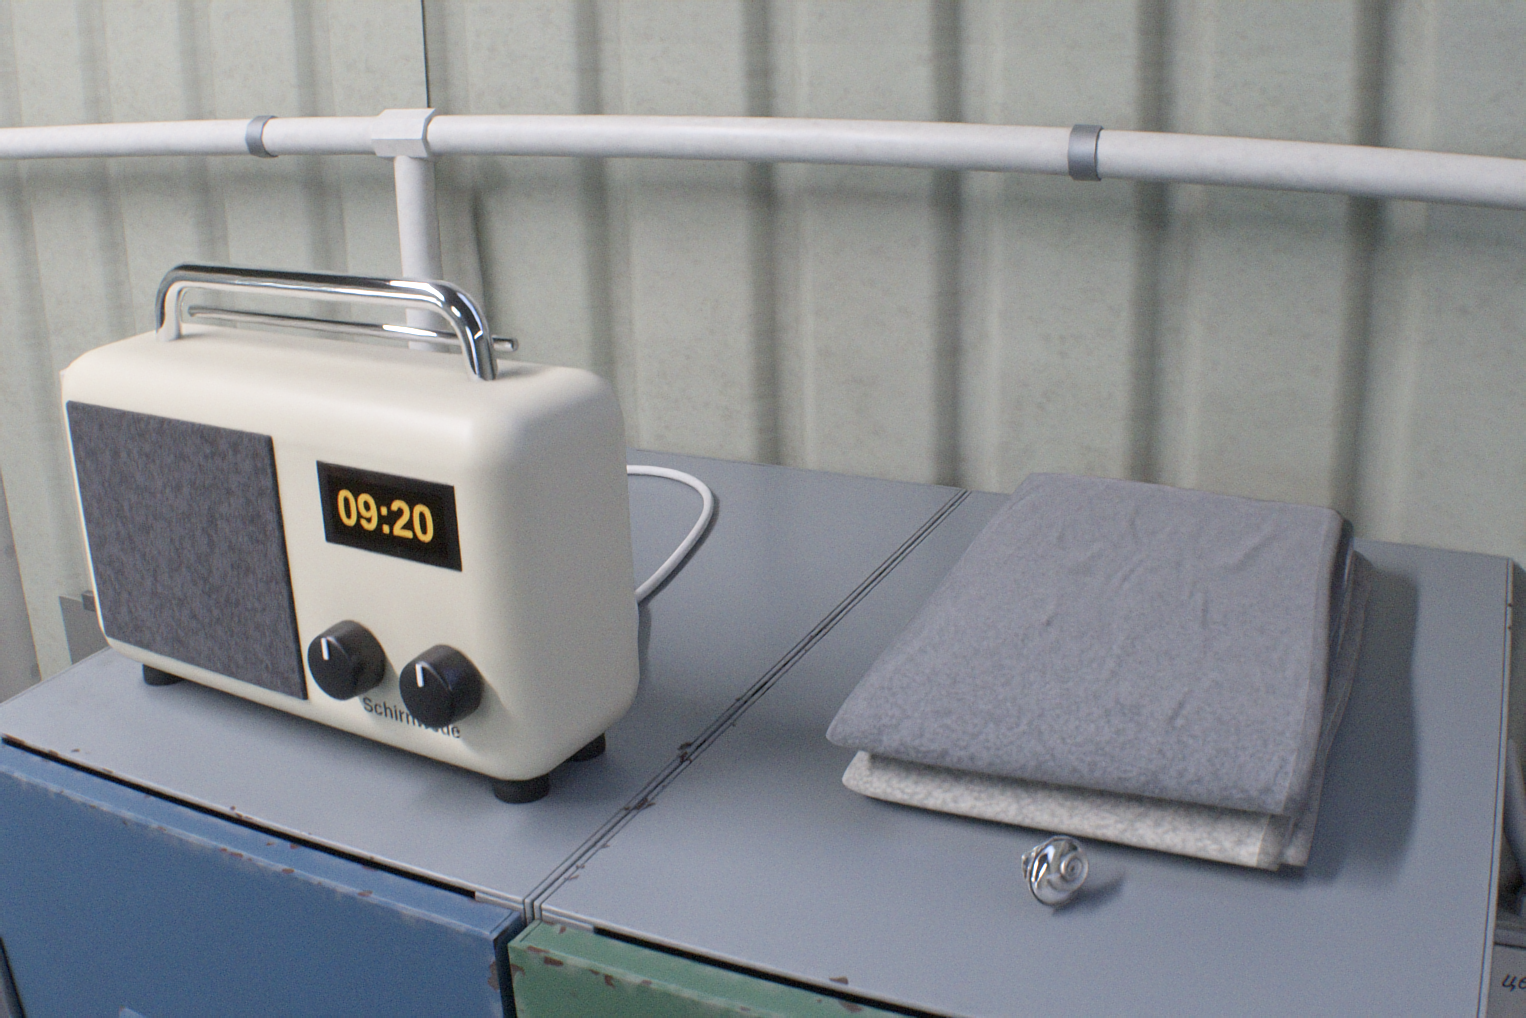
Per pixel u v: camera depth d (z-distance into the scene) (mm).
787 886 531
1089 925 502
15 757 626
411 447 539
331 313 1092
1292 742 533
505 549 537
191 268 625
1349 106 758
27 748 680
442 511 538
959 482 929
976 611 648
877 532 849
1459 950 473
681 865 545
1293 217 788
